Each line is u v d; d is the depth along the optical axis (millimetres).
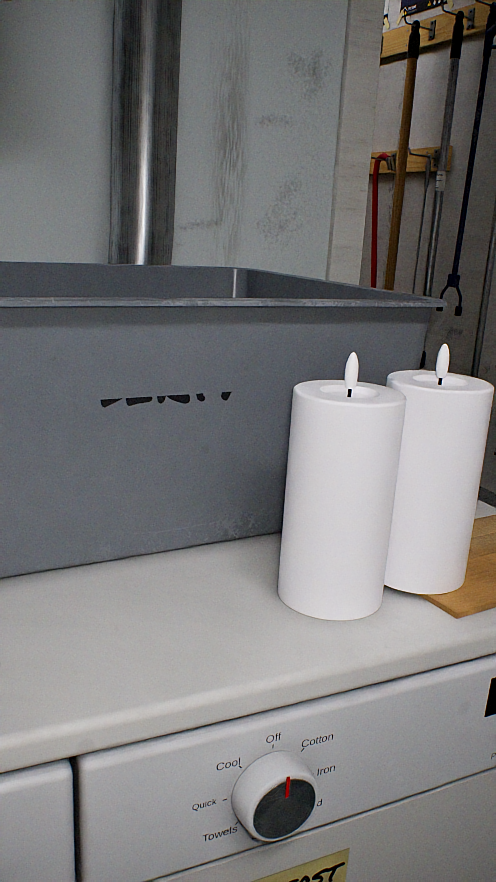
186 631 481
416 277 2664
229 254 1146
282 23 1079
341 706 460
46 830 392
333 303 574
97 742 393
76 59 976
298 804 438
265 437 600
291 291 844
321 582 499
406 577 539
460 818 554
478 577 573
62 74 974
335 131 1163
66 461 523
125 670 435
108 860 416
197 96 1058
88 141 1013
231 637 477
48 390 500
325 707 455
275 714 443
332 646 474
